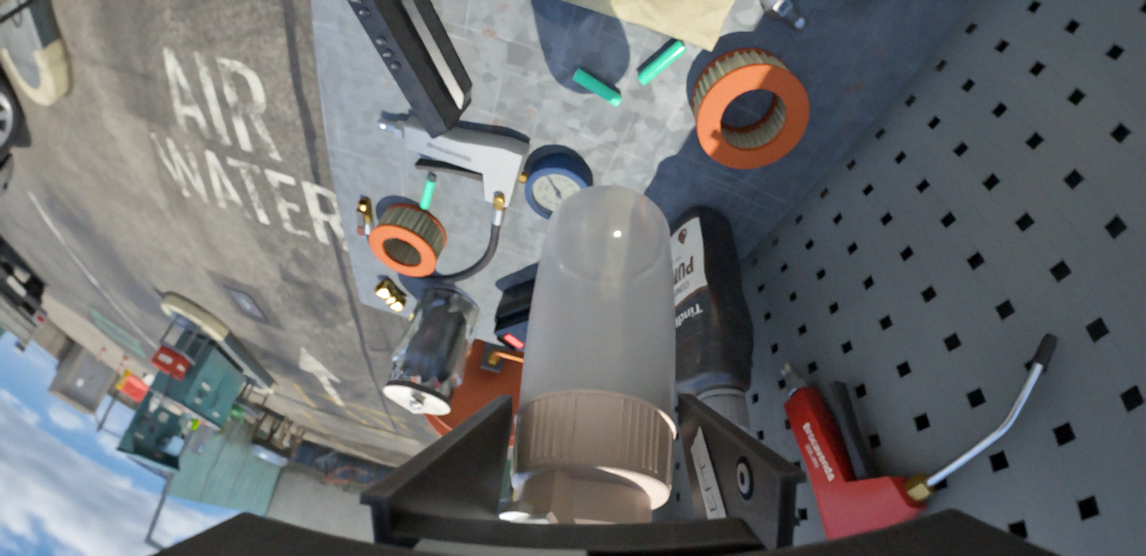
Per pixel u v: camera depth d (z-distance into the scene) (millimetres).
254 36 1001
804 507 247
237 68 1089
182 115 1242
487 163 343
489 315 600
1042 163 140
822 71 263
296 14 956
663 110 312
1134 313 83
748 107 298
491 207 420
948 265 195
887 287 240
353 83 311
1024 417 127
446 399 476
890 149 261
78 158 1443
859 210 283
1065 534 85
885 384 219
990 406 147
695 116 289
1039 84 141
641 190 381
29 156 1404
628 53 277
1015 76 157
